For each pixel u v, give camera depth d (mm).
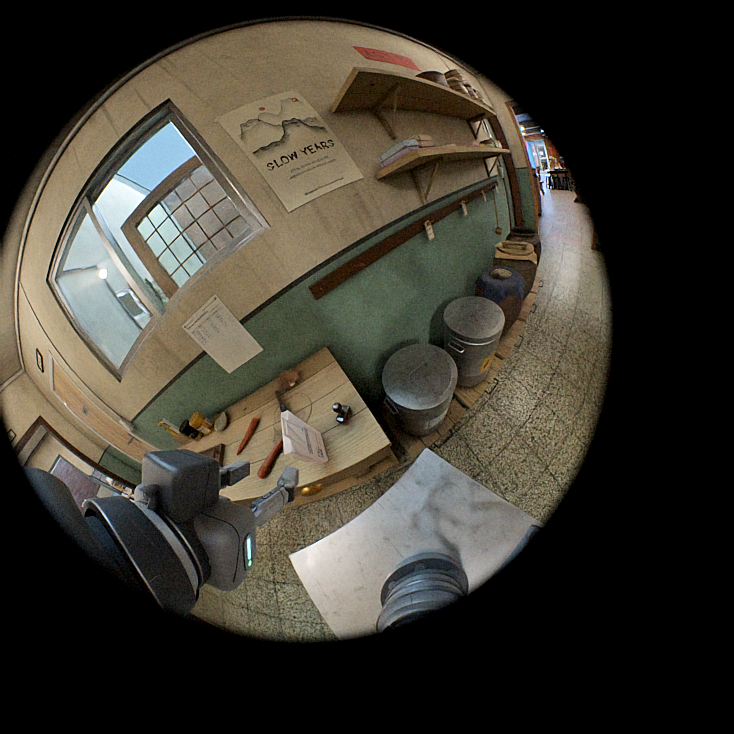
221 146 300
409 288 689
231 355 632
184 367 607
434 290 734
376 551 147
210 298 523
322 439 381
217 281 507
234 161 341
